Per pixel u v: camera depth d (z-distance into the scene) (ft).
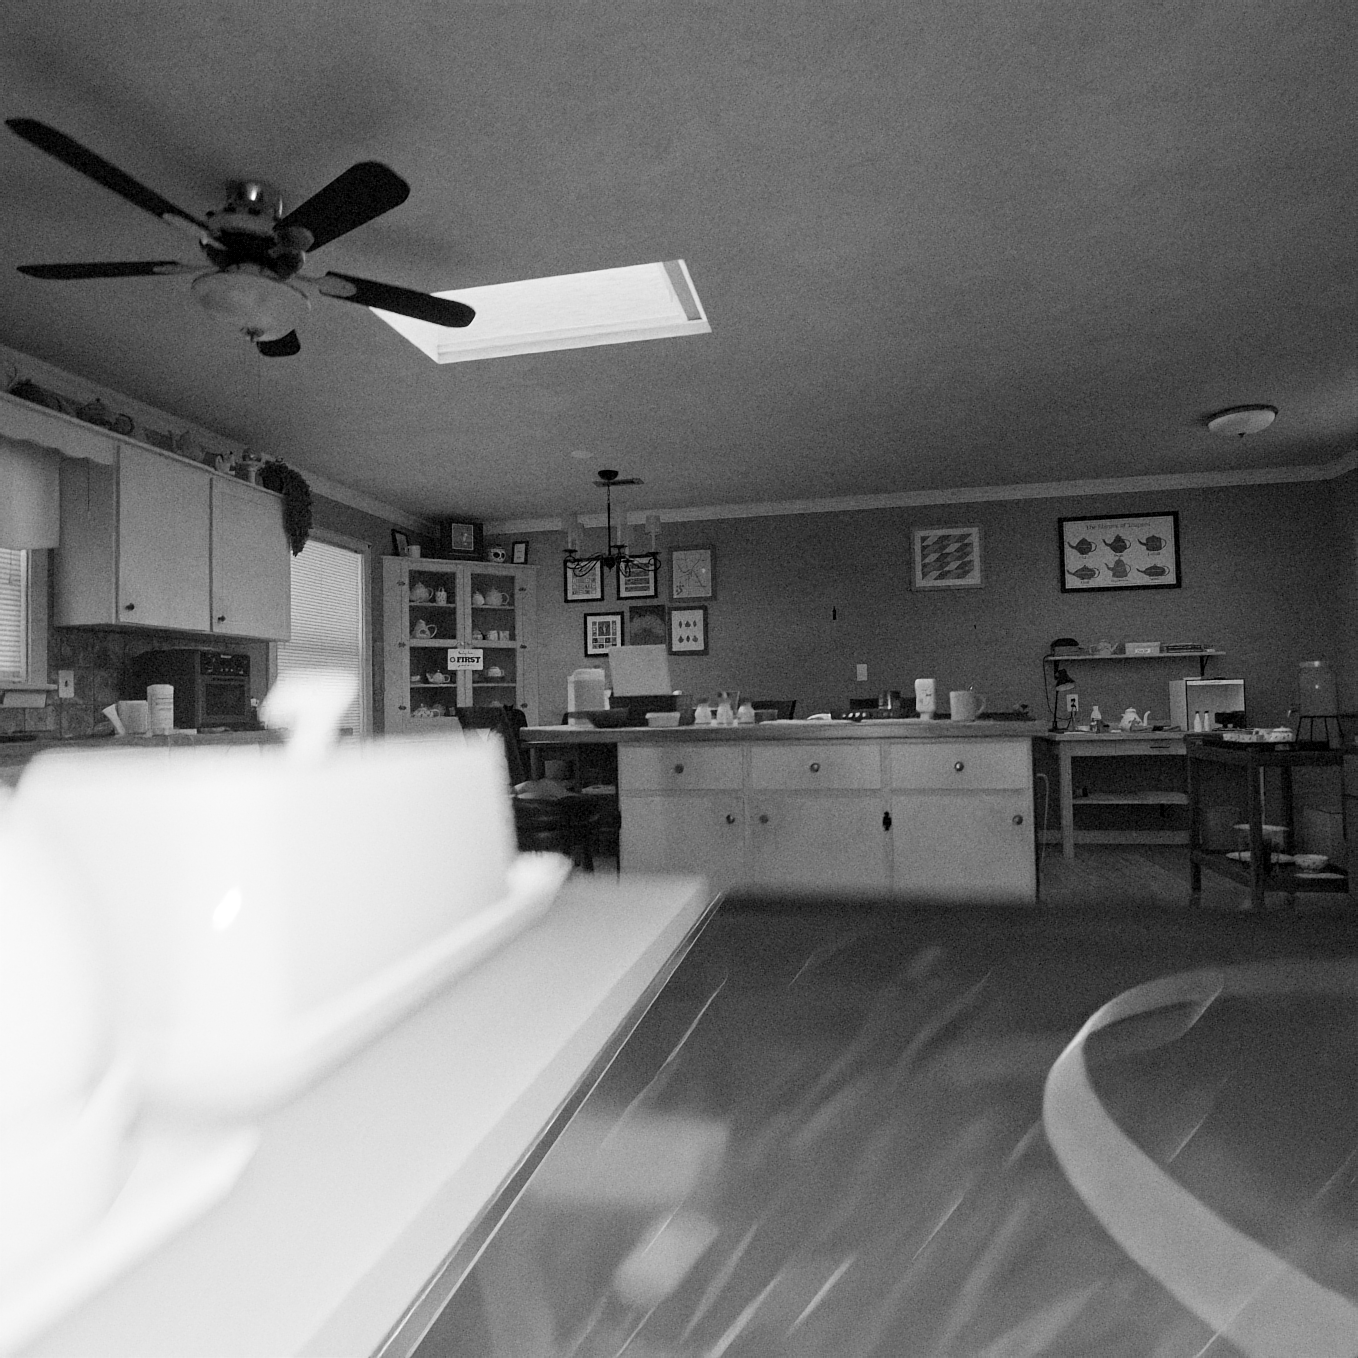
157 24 5.839
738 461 17.043
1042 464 17.689
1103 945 0.849
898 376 12.729
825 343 11.503
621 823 9.304
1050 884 14.853
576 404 13.624
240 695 13.250
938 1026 0.650
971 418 14.701
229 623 13.494
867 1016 0.675
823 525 20.370
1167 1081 0.544
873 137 7.272
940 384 13.083
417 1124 0.513
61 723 11.676
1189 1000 0.688
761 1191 0.434
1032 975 0.764
